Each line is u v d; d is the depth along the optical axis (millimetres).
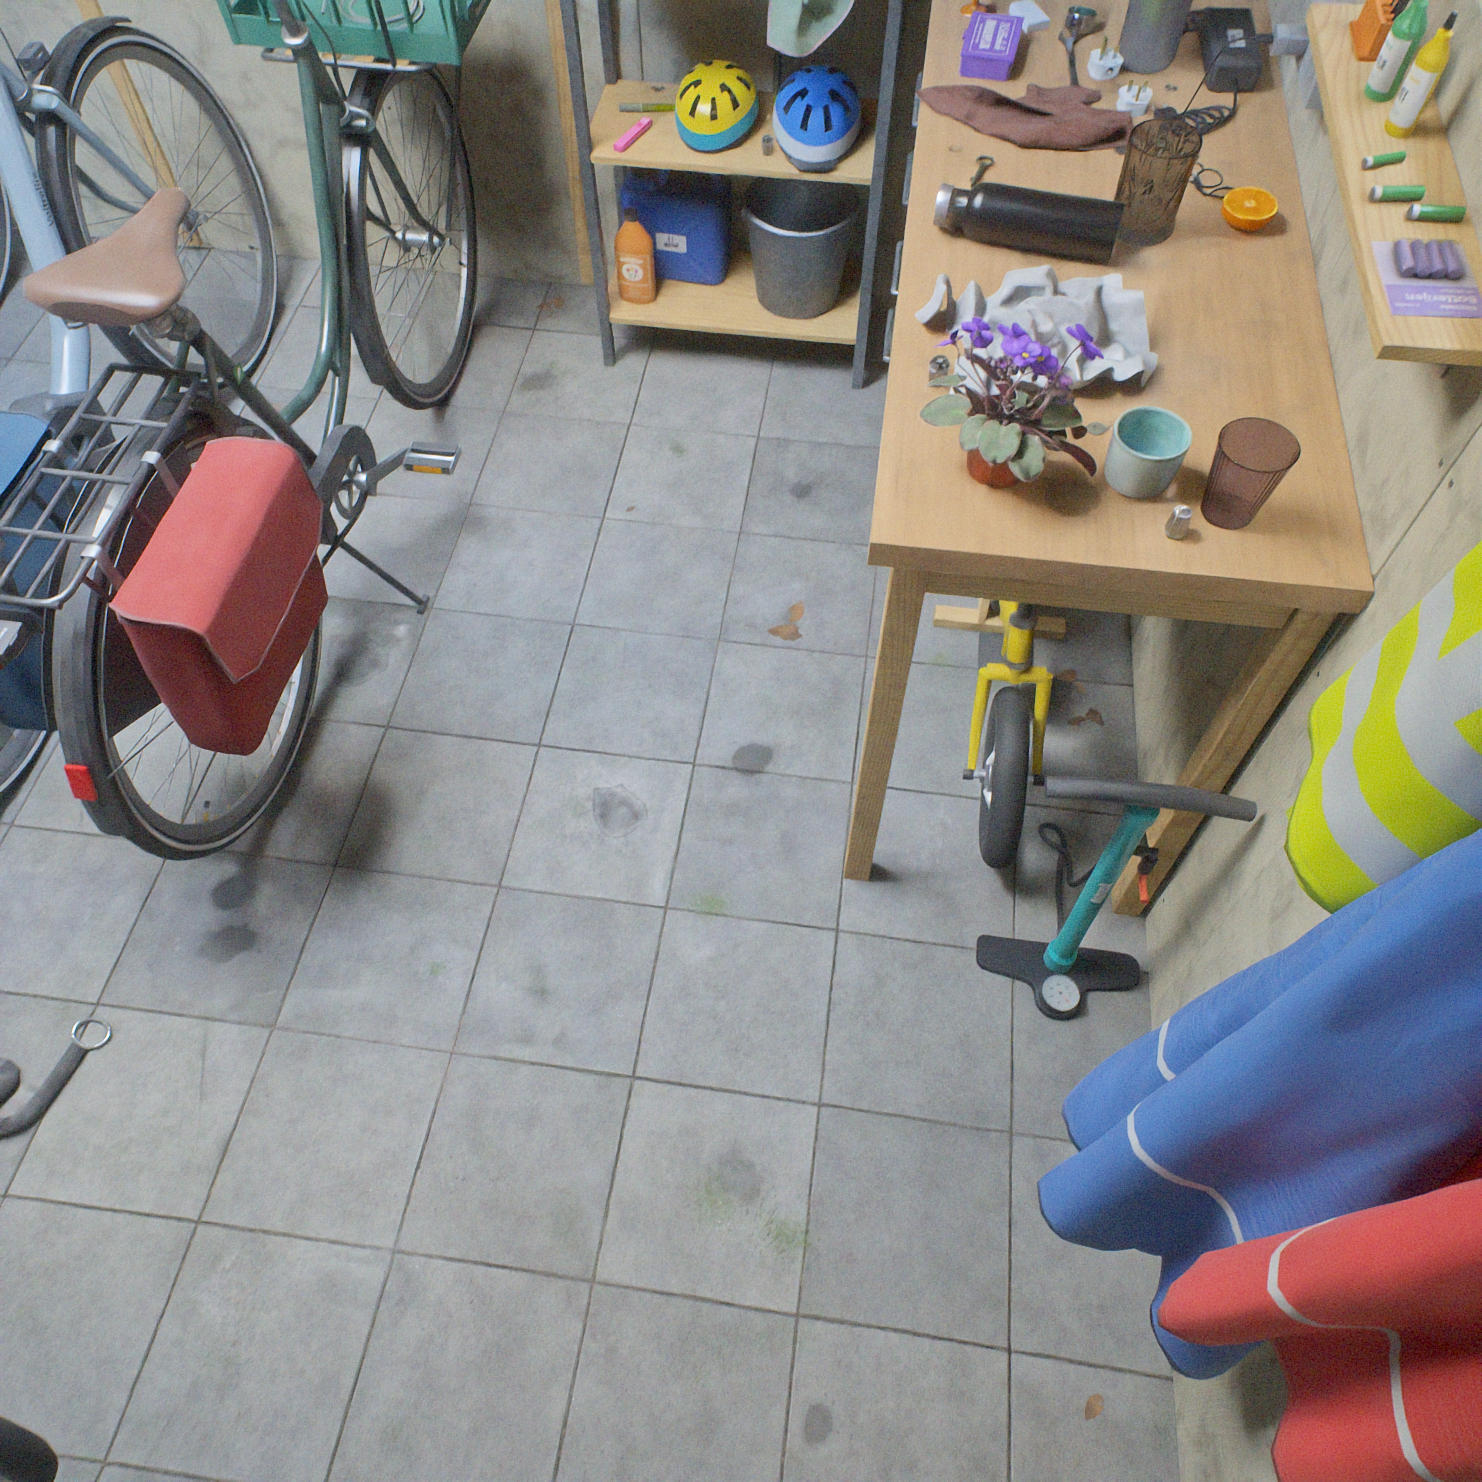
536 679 2335
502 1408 1646
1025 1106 1867
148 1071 1909
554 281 3019
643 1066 1905
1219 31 1860
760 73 2519
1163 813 1806
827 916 2048
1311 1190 992
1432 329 1105
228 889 2085
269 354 2877
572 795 2186
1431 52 1211
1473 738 864
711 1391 1655
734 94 2362
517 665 2354
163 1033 1943
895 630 1499
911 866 2101
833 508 2586
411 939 2030
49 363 2862
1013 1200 1791
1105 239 1574
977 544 1341
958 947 2020
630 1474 1603
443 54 2112
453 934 2035
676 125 2424
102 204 3039
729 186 2663
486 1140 1843
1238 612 1395
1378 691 985
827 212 2694
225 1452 1623
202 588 1472
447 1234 1769
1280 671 1459
